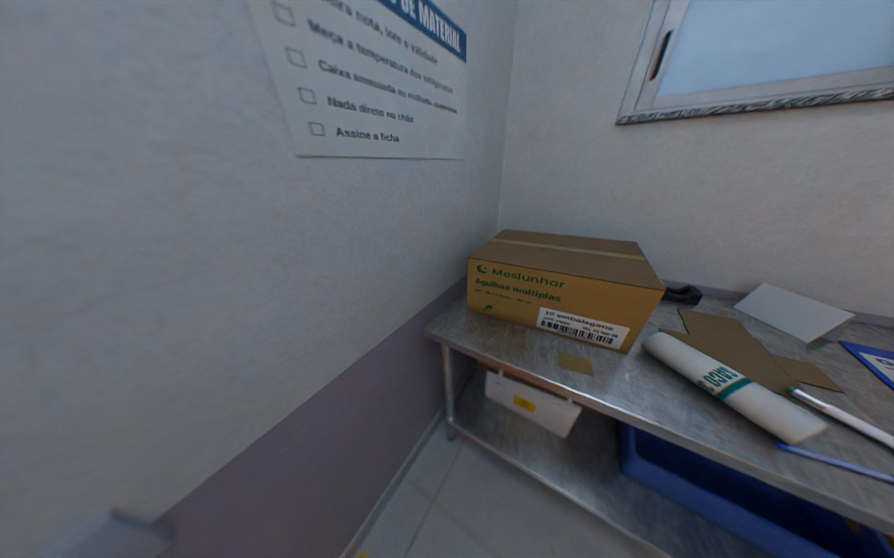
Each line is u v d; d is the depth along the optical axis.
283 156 0.261
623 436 0.707
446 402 0.752
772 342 0.499
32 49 0.139
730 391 0.356
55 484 0.188
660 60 0.559
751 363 0.446
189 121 0.197
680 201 0.624
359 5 0.284
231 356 0.269
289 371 0.336
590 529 0.671
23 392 0.166
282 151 0.259
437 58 0.416
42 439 0.178
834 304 0.567
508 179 0.834
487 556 0.629
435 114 0.451
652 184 0.638
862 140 0.449
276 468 0.361
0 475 0.167
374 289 0.439
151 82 0.177
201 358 0.246
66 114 0.153
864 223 0.491
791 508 0.583
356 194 0.352
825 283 0.559
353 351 0.436
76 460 0.194
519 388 0.756
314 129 0.278
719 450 0.317
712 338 0.511
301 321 0.331
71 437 0.189
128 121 0.173
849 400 0.376
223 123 0.214
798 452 0.308
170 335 0.222
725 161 0.551
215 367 0.259
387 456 0.663
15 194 0.146
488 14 0.514
